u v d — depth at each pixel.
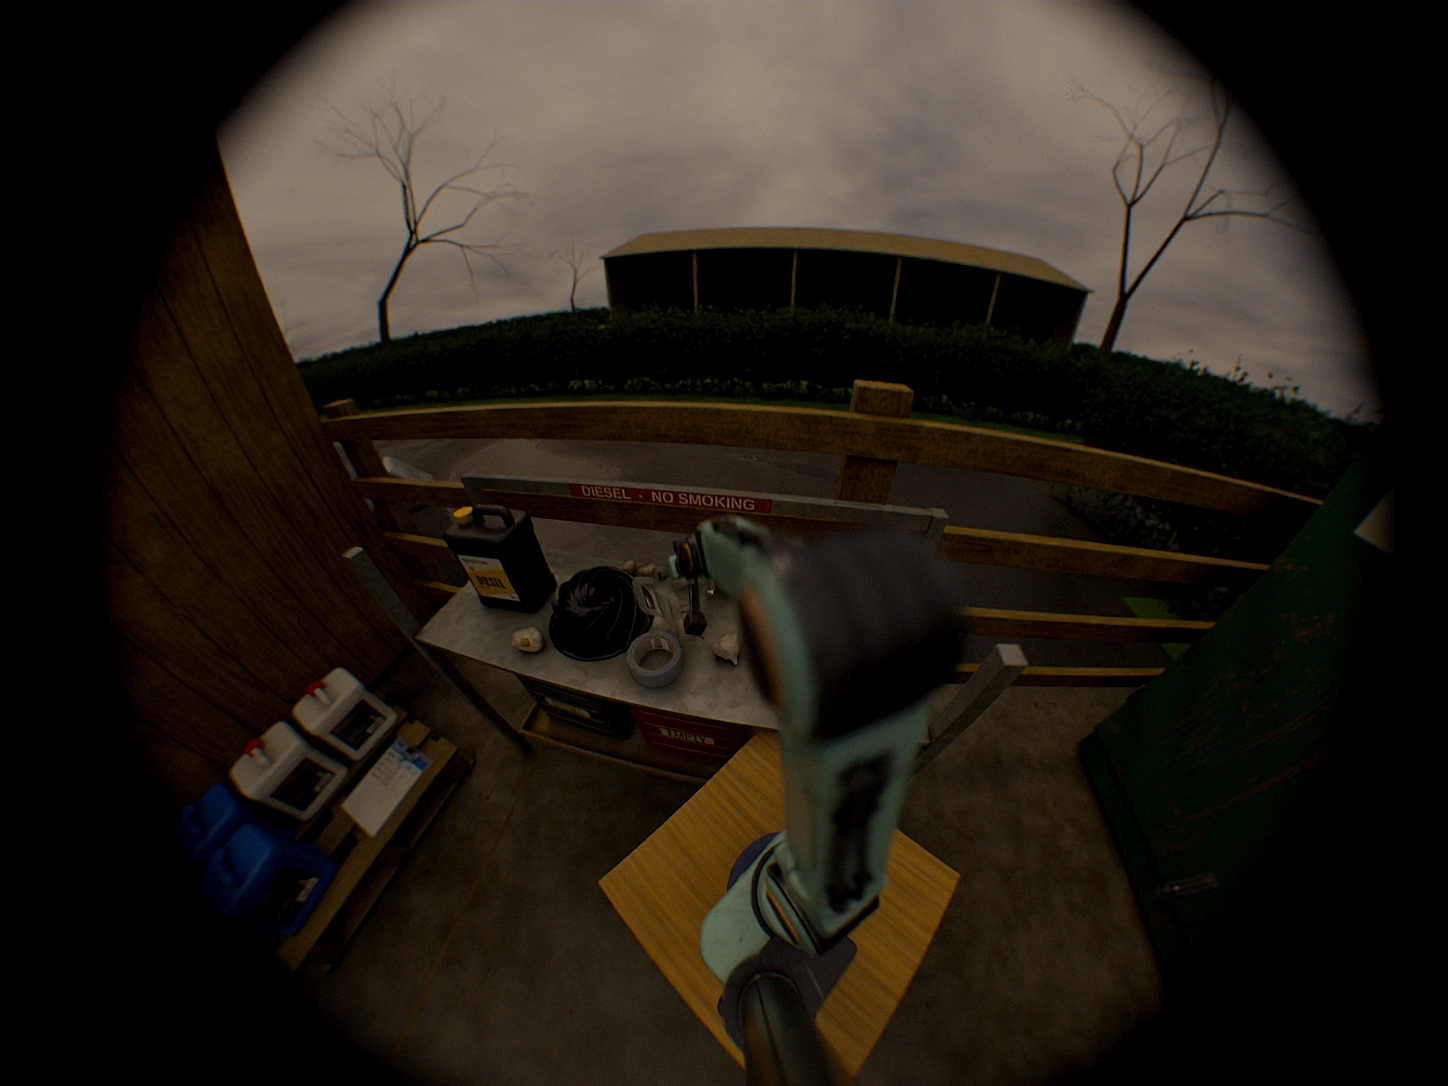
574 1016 0.530
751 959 0.231
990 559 0.822
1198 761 0.583
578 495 0.813
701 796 0.510
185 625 0.565
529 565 0.759
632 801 1.034
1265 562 1.074
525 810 0.968
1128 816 0.754
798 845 0.159
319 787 0.730
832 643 0.082
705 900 0.384
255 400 0.729
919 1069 0.429
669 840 0.451
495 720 0.975
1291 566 0.446
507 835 0.893
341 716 0.830
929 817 0.968
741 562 0.176
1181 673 0.703
